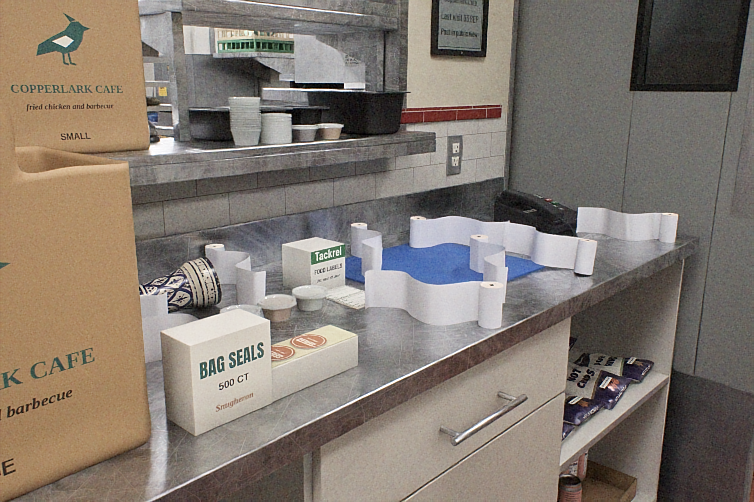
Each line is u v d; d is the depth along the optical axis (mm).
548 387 1264
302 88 2088
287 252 1275
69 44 1065
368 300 1179
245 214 1439
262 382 810
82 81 1089
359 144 1474
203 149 1209
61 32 1054
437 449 1017
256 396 807
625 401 1700
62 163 779
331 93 1598
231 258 1297
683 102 1794
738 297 1785
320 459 827
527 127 2124
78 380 667
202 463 699
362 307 1181
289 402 831
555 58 2020
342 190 1642
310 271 1237
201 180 1345
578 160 2025
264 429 767
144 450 724
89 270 656
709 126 1761
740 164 1725
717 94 1736
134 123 1163
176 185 1306
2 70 1003
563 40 1993
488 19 1964
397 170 1781
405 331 1069
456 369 996
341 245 1283
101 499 641
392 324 1099
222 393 768
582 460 1980
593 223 1777
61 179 622
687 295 1874
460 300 1101
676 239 1712
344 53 1918
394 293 1175
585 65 1960
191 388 738
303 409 813
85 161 736
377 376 905
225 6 1323
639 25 1835
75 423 673
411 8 1713
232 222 1417
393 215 1748
